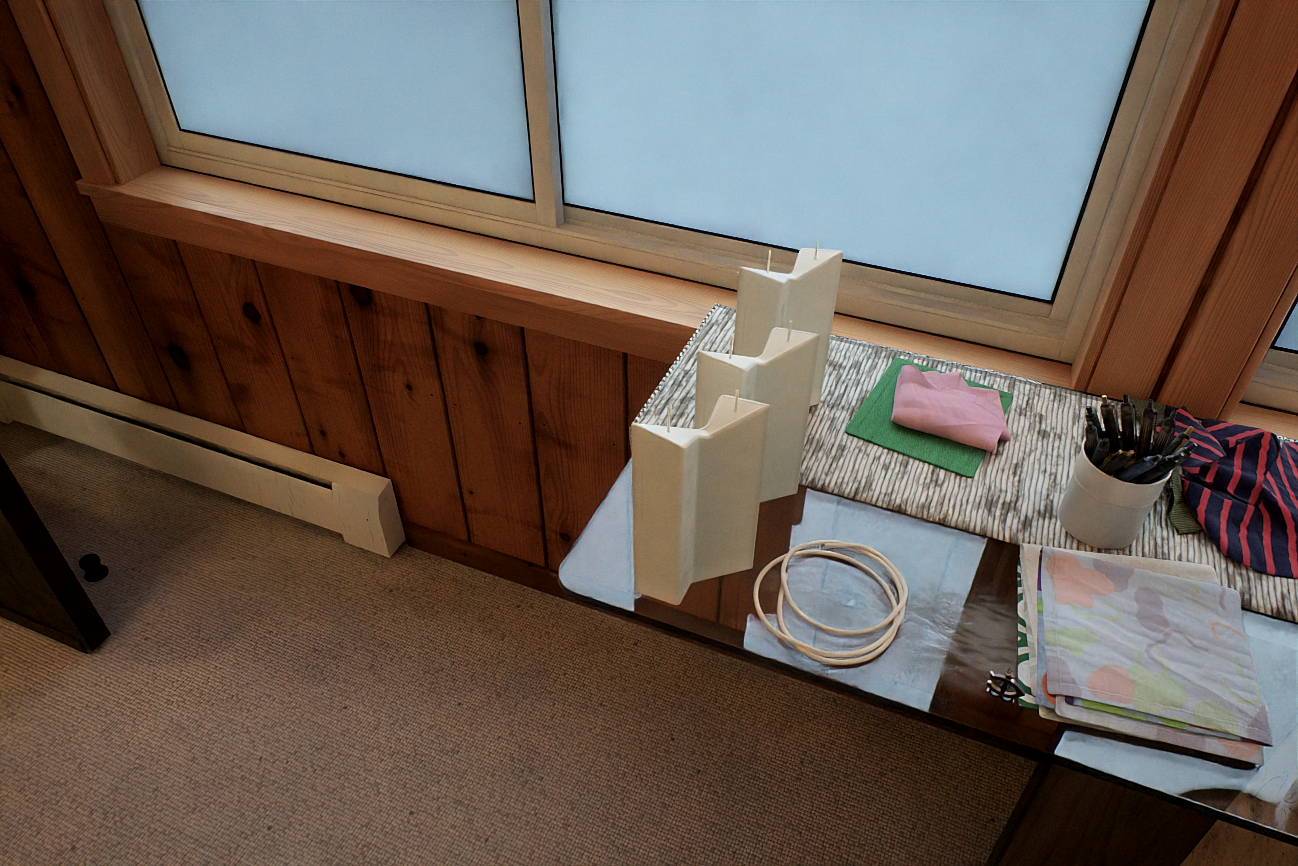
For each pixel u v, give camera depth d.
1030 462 0.992
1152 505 0.874
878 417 1.044
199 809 1.482
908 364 1.124
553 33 1.269
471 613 1.790
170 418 1.948
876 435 1.020
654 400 1.053
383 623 1.770
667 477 0.742
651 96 1.269
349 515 1.831
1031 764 1.553
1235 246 0.947
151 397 1.998
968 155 1.150
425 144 1.426
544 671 1.689
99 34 1.494
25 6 1.416
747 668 1.697
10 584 1.648
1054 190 1.135
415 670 1.689
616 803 1.495
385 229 1.484
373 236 1.466
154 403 2.008
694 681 1.674
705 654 1.720
